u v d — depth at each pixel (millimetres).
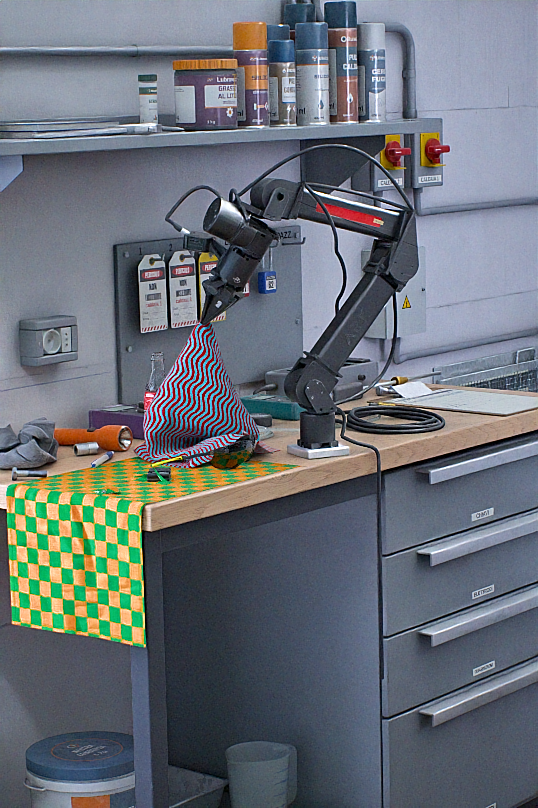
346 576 3797
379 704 3788
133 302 3985
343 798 3871
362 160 4280
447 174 4792
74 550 3294
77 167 3857
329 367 3552
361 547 3767
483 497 3970
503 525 4011
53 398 3854
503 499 4026
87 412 3927
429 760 3895
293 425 3913
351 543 3780
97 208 3906
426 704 3875
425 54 4687
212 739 4061
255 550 3927
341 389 4164
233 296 3530
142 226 4006
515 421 3972
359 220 3544
